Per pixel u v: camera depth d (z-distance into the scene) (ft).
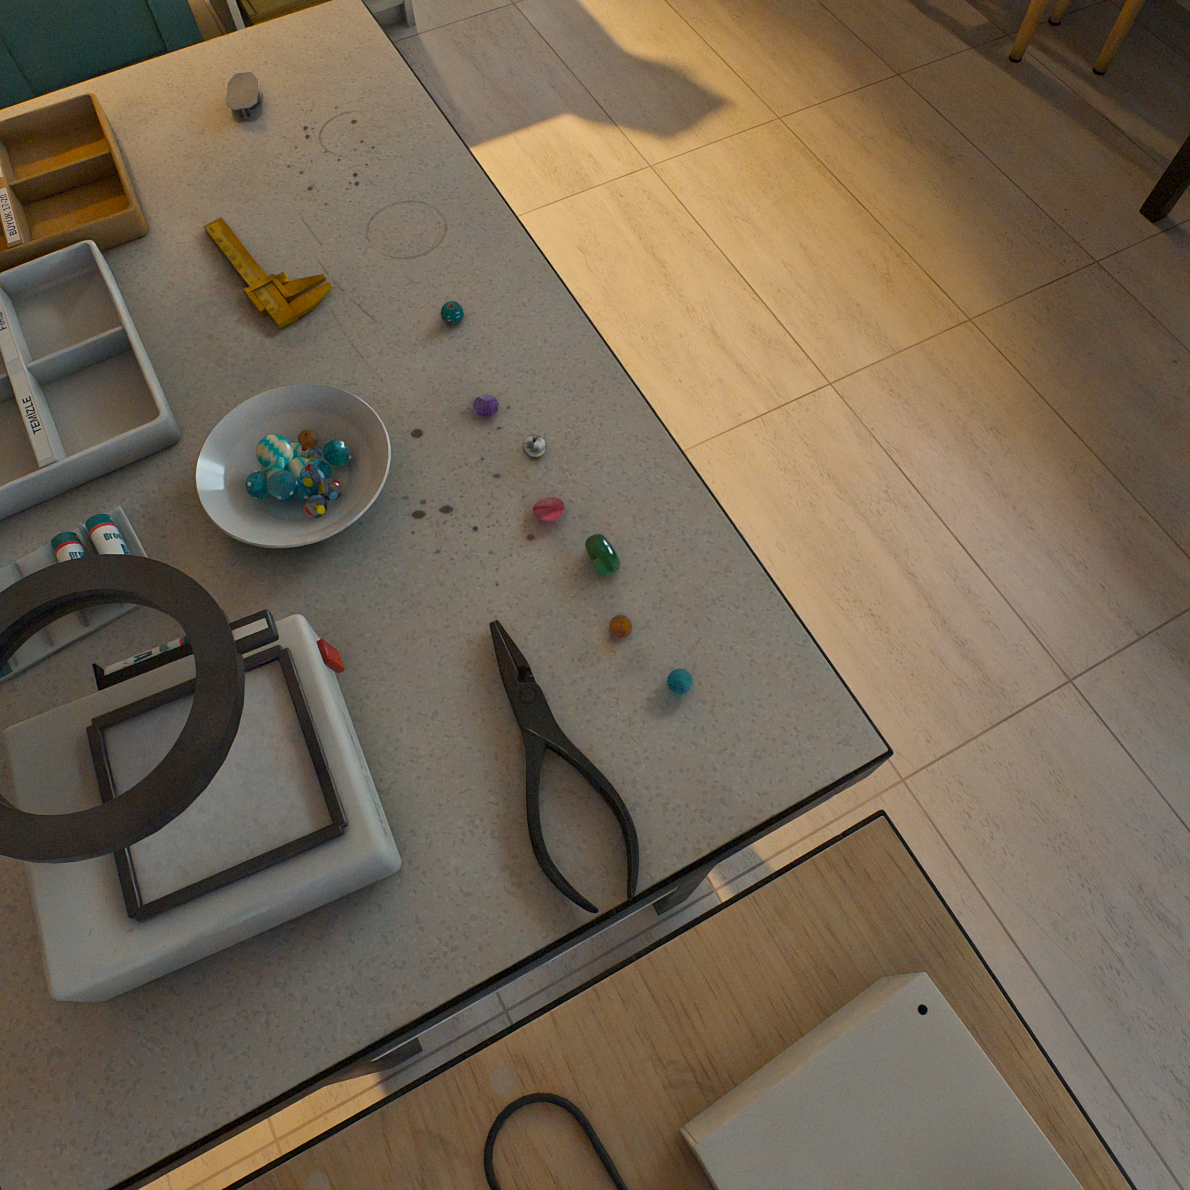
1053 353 5.103
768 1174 1.024
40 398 1.748
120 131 2.158
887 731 4.149
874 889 1.336
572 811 1.452
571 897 1.370
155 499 1.706
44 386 1.807
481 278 1.944
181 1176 3.390
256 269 1.933
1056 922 3.785
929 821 3.971
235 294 1.927
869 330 5.173
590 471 1.730
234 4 5.703
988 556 4.540
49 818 0.913
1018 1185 1.017
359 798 1.302
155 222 2.022
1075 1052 3.569
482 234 2.000
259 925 1.302
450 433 1.769
